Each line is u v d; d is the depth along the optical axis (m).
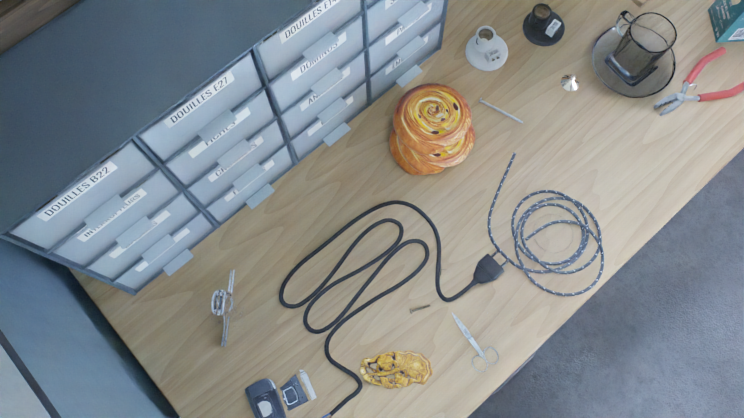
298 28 0.675
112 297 0.893
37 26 0.647
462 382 0.854
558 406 1.661
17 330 0.656
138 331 0.879
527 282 0.895
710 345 1.706
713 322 1.725
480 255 0.908
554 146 0.959
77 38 0.643
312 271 0.903
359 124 0.973
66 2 0.650
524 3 1.037
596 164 0.949
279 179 0.946
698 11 1.030
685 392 1.669
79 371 0.720
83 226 0.668
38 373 0.624
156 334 0.877
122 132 0.611
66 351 0.730
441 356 0.865
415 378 0.851
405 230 0.920
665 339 1.712
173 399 0.851
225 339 0.868
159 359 0.867
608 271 0.899
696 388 1.672
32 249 0.633
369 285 0.896
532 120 0.972
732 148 0.956
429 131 0.874
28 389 0.583
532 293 0.891
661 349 1.704
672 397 1.666
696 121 0.970
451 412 0.843
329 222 0.925
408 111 0.884
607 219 0.923
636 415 1.653
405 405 0.846
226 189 0.851
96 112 0.617
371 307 0.886
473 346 0.866
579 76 0.995
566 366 1.692
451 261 0.906
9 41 0.637
